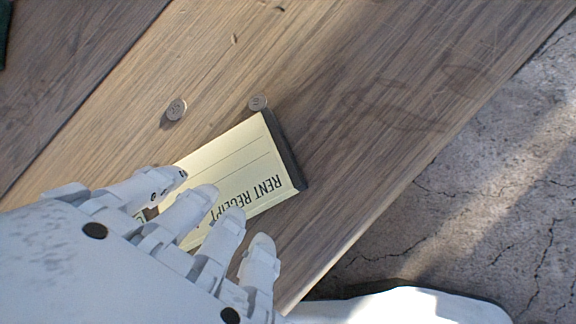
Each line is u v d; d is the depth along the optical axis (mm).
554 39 1018
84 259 61
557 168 919
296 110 247
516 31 202
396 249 1018
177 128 289
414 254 995
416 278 974
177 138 286
